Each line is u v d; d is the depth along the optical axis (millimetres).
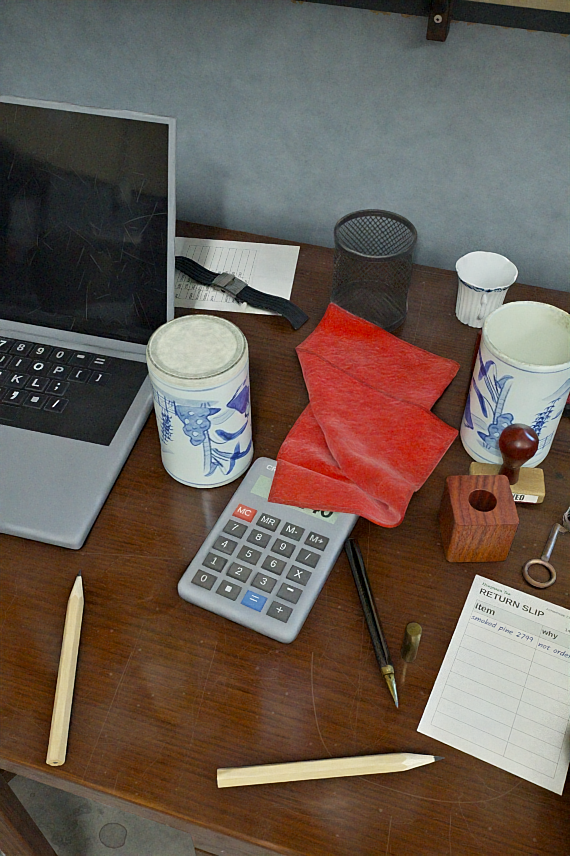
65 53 904
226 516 680
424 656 614
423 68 799
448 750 567
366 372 812
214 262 941
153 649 617
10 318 828
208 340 659
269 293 904
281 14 804
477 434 720
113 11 853
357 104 844
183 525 694
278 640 619
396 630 628
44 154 739
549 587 654
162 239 750
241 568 646
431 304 892
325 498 685
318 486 693
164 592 650
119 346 814
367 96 835
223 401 651
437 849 524
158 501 711
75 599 633
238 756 564
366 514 674
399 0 762
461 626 630
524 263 915
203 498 713
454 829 532
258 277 923
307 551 654
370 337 846
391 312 878
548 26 739
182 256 921
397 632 627
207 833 542
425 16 765
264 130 897
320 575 643
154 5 836
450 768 559
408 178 885
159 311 785
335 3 781
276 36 820
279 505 686
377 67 812
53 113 720
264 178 940
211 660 611
